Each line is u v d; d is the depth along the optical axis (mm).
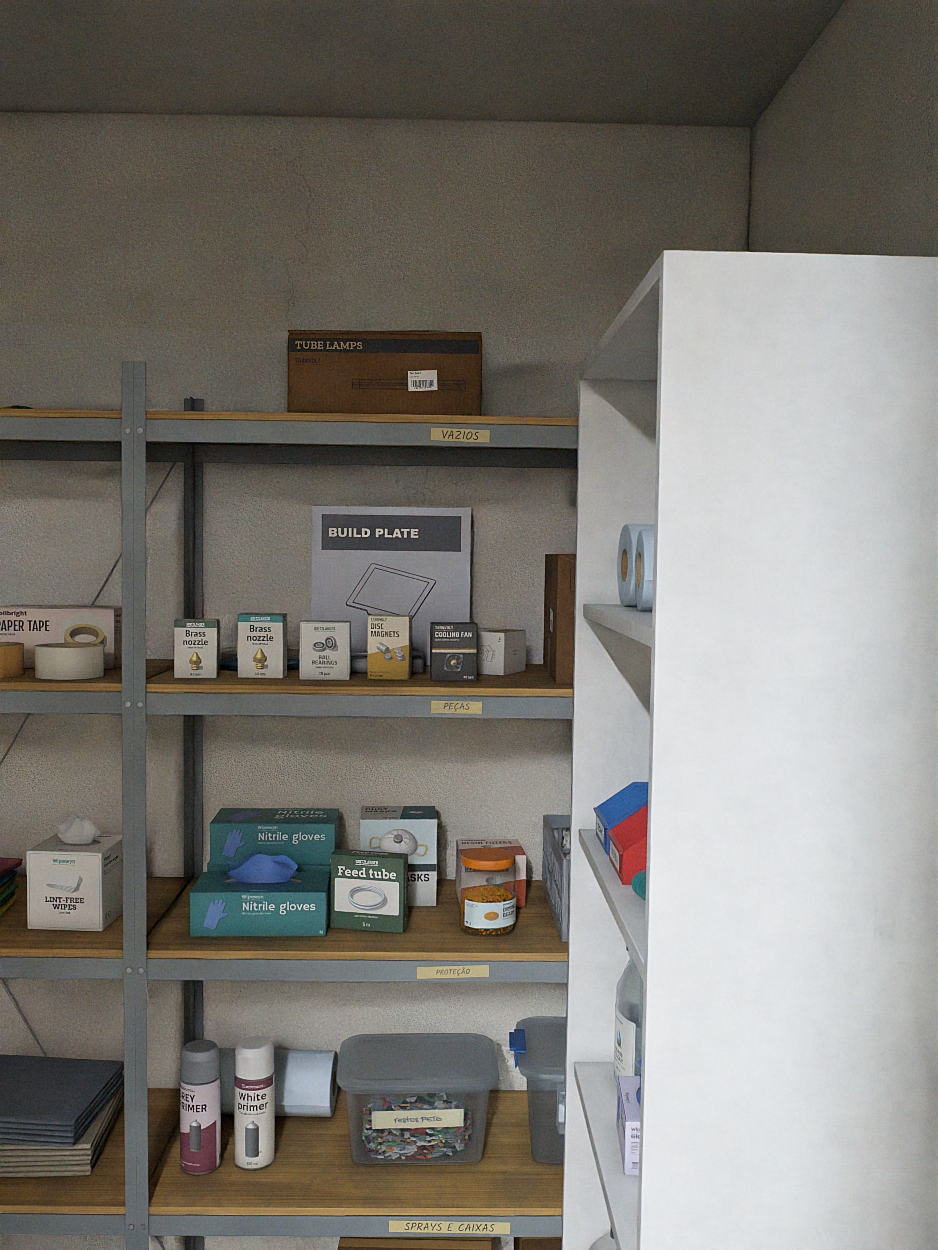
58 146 1994
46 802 2055
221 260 2011
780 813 988
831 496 975
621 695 1587
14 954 1669
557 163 2016
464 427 1642
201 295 2014
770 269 963
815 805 989
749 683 982
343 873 1779
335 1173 1796
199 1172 1783
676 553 974
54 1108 1792
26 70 1824
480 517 2046
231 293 2015
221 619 2045
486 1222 1705
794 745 985
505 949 1700
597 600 1579
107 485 2027
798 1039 999
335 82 1862
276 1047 2088
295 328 2021
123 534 1636
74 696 1649
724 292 964
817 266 964
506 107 1957
